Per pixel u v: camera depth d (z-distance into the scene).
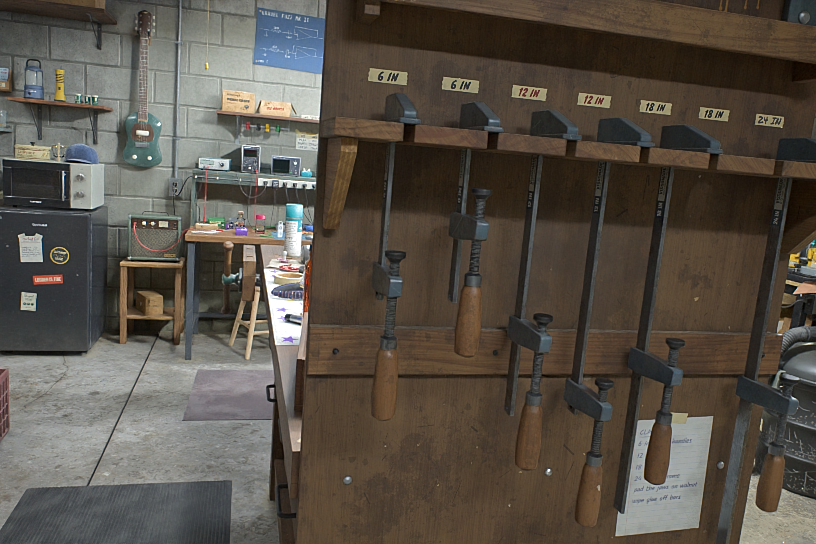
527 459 0.812
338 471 0.893
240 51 4.305
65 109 4.121
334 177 0.737
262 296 2.405
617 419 0.987
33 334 3.735
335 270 0.843
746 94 0.941
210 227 4.089
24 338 3.727
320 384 0.865
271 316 1.604
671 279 0.966
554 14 0.779
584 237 0.920
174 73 4.238
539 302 0.921
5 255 3.628
